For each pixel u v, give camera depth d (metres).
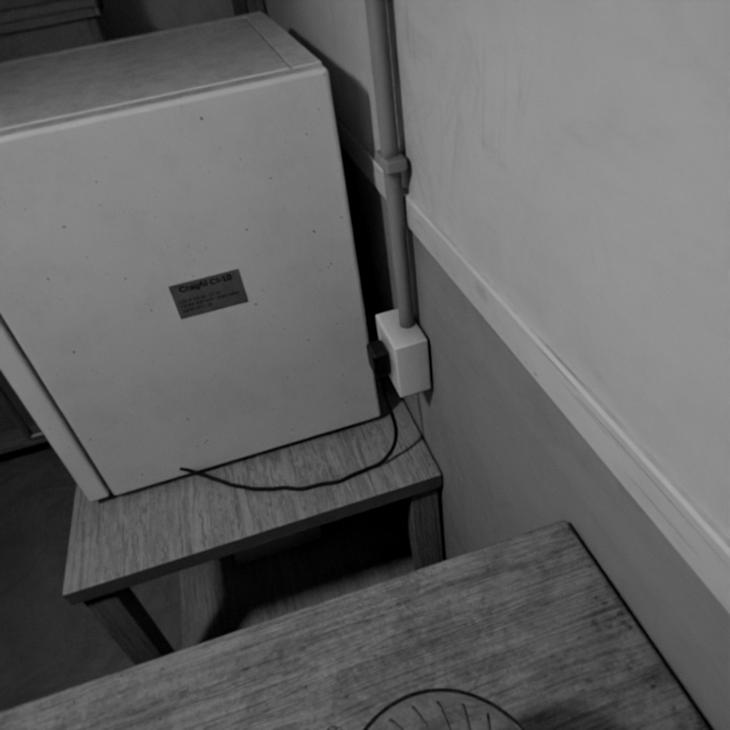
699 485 0.309
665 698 0.370
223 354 0.821
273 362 0.853
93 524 0.900
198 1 1.642
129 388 0.811
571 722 0.366
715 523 0.304
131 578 0.831
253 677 0.413
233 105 0.638
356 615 0.438
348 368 0.898
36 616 1.476
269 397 0.888
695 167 0.252
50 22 1.315
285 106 0.654
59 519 1.709
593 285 0.353
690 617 0.351
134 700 0.411
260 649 0.427
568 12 0.306
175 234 0.703
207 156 0.662
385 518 1.371
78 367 0.771
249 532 0.851
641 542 0.382
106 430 0.841
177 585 1.492
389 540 1.325
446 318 0.657
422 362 0.762
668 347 0.302
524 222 0.416
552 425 0.464
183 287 0.746
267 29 0.870
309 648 0.423
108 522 0.899
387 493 0.878
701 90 0.238
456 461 0.790
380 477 0.897
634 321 0.324
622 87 0.282
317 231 0.752
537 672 0.391
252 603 1.250
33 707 0.416
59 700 0.418
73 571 0.839
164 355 0.796
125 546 0.860
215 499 0.906
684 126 0.252
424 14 0.485
